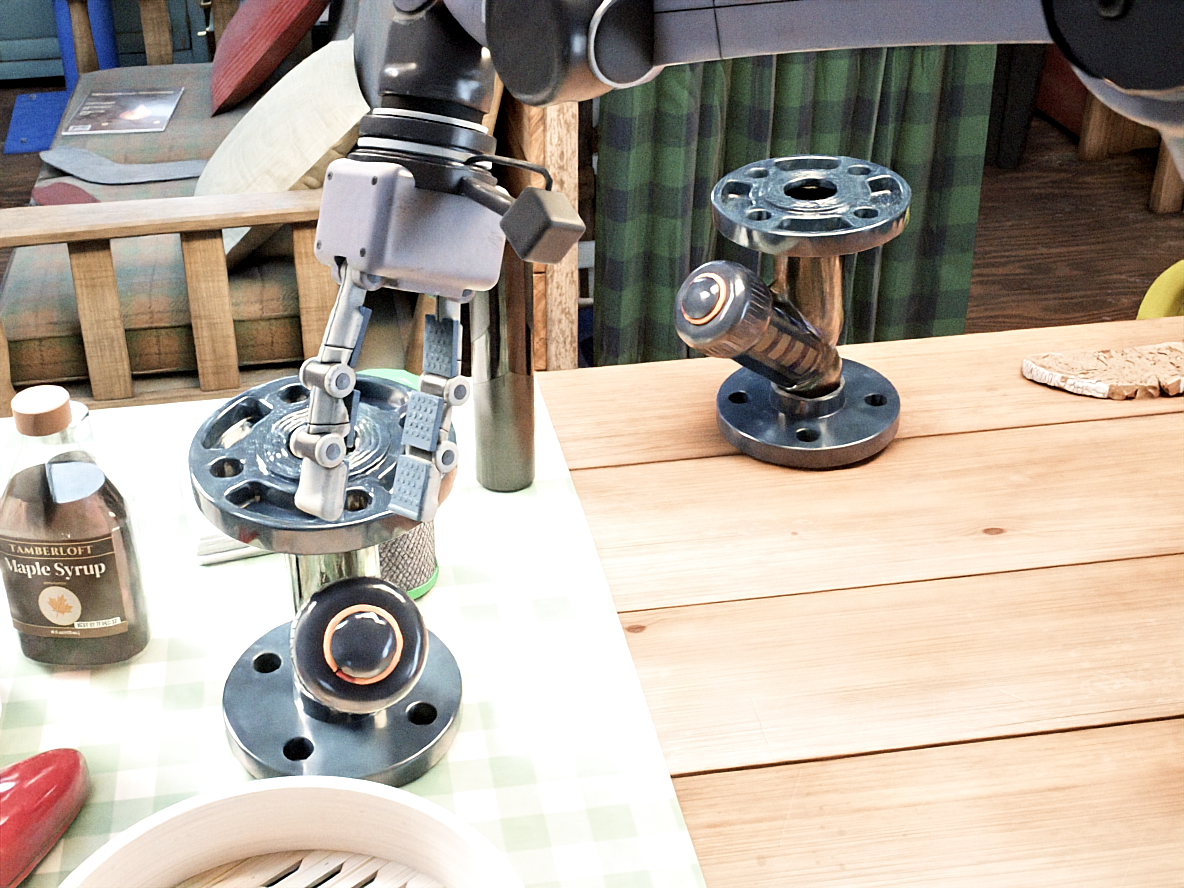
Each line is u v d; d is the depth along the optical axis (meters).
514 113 2.202
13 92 4.559
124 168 2.756
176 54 4.561
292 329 2.278
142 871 0.783
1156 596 1.029
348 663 0.770
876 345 1.365
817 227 1.106
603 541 1.105
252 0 3.069
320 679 0.773
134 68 3.339
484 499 1.156
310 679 0.774
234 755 0.914
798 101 2.081
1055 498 1.139
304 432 0.675
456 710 0.913
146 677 0.980
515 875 0.742
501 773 0.894
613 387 1.309
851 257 2.214
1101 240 3.368
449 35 0.665
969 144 2.196
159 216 2.107
